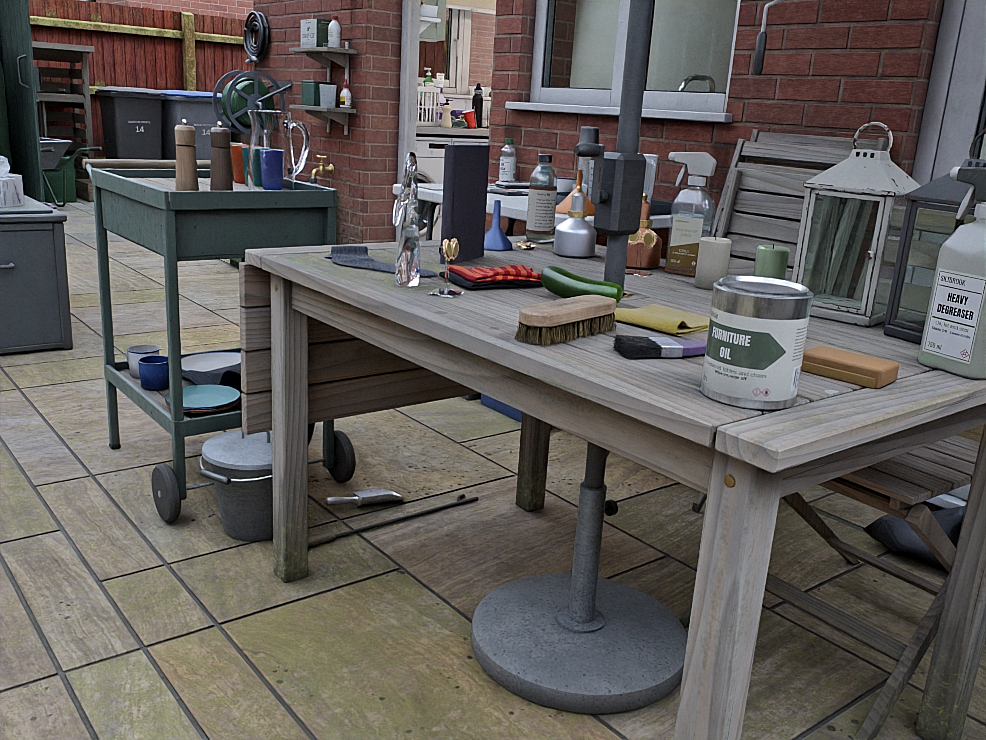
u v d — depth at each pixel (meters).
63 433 2.816
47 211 3.535
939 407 1.118
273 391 1.937
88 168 2.542
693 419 0.990
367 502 2.415
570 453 2.912
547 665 1.690
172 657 1.741
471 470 2.727
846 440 0.993
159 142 8.735
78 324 4.089
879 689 1.781
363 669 1.741
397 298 1.496
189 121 8.698
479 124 5.978
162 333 4.030
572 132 3.617
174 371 2.193
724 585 1.031
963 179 1.213
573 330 1.291
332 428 2.518
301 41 4.992
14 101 5.572
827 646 1.917
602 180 1.571
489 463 2.789
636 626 1.834
